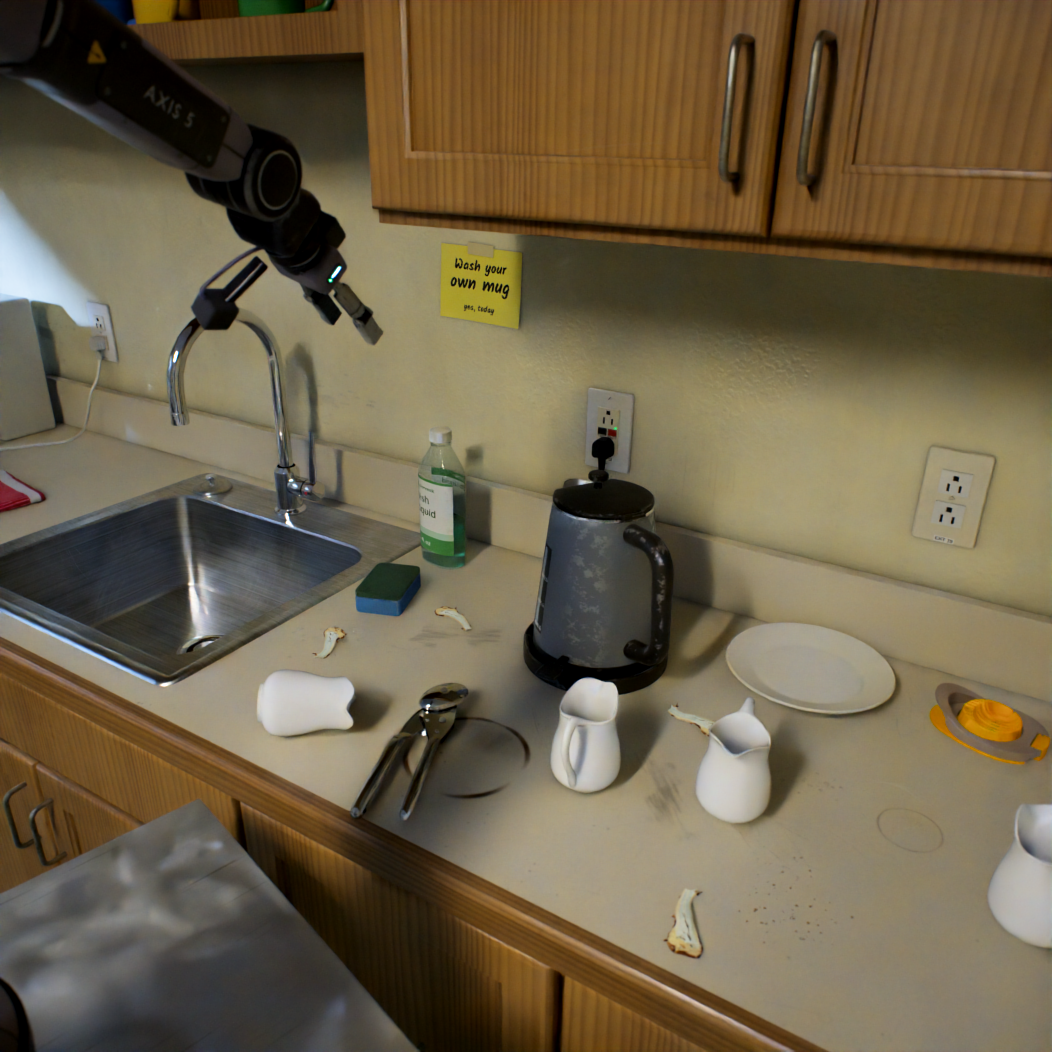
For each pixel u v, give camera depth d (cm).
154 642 142.5
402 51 82.1
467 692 97.9
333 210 135.9
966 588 105.1
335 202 135.2
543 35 75.2
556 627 102.1
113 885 77.2
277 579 149.2
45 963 69.8
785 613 116.6
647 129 73.2
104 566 147.0
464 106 81.3
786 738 95.4
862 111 64.6
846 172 66.0
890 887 76.5
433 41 80.7
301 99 131.9
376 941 89.6
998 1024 64.7
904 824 83.7
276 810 87.0
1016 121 60.0
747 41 65.1
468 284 127.3
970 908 74.5
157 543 155.1
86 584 144.7
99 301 174.5
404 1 80.4
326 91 129.1
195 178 59.5
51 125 164.0
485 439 135.6
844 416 105.8
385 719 97.1
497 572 130.7
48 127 164.7
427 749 89.9
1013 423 96.5
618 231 79.1
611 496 99.5
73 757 111.4
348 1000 67.4
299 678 92.2
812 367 105.8
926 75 61.8
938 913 74.0
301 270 69.0
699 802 85.9
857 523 109.4
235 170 56.8
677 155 72.7
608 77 73.5
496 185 81.5
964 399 98.2
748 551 116.4
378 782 85.4
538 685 103.8
